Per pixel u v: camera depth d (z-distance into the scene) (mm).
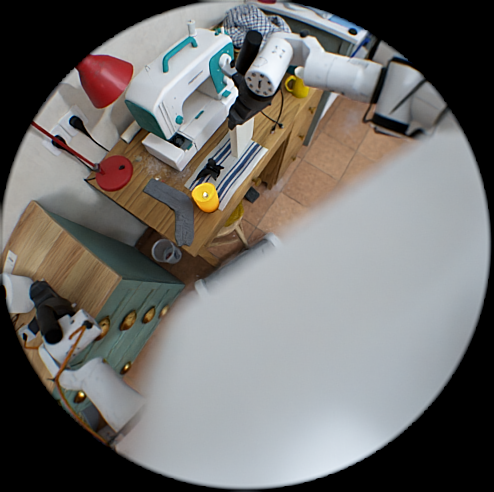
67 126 604
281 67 370
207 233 723
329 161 1623
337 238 74
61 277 560
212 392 50
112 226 1110
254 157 784
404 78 261
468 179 64
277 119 822
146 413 55
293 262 74
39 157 580
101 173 731
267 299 66
